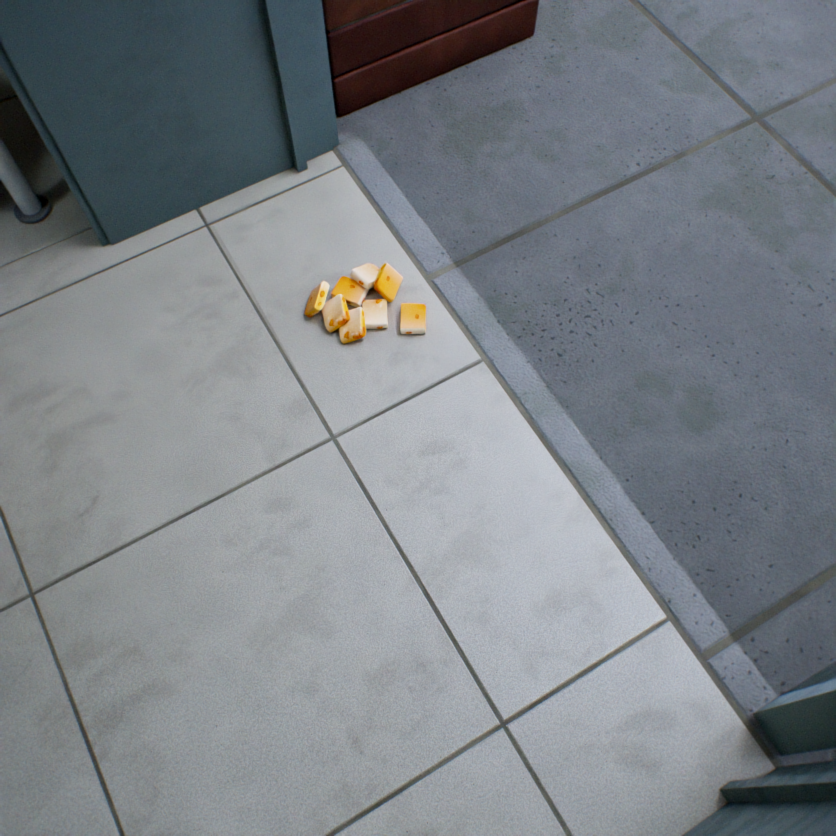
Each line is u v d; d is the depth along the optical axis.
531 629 0.756
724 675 0.737
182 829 0.685
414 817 0.688
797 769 0.650
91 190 0.878
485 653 0.747
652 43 1.103
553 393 0.866
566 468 0.830
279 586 0.776
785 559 0.784
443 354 0.888
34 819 0.689
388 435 0.846
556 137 1.028
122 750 0.712
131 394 0.869
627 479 0.822
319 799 0.694
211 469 0.830
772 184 0.992
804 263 0.939
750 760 0.706
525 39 1.108
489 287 0.927
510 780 0.700
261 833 0.683
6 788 0.700
